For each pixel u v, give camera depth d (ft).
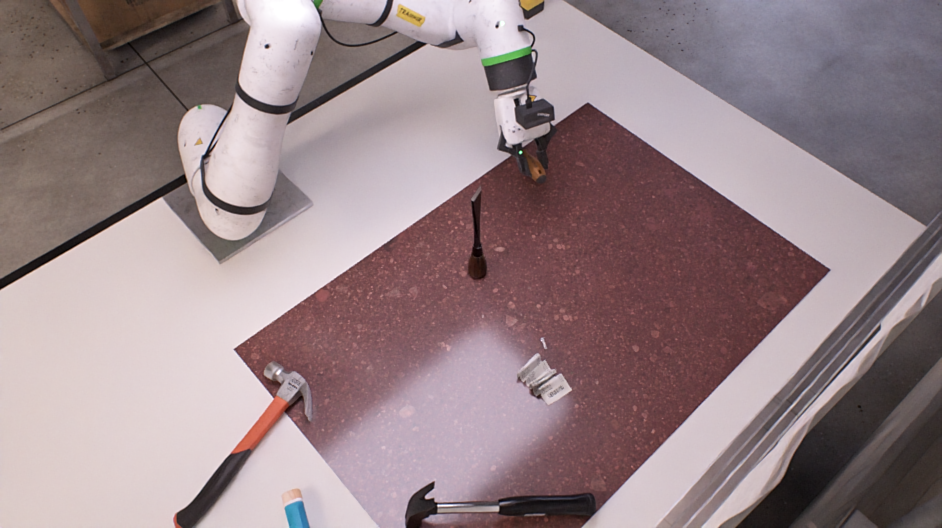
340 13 4.376
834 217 5.426
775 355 4.760
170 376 4.654
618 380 4.645
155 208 5.447
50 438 4.413
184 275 5.102
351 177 5.633
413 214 5.425
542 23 6.731
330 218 5.400
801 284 5.073
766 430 2.308
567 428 4.458
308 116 6.016
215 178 4.303
